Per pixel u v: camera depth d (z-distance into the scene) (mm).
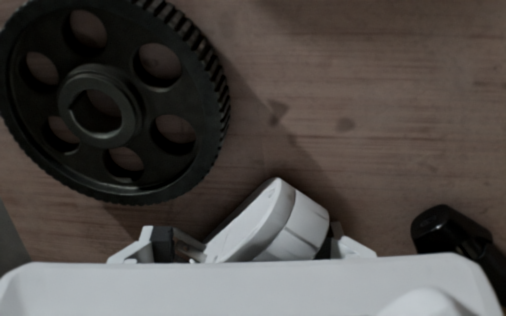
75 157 259
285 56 216
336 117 230
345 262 211
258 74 224
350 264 209
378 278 200
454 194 244
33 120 249
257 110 235
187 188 250
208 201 274
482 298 184
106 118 248
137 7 197
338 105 226
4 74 228
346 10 200
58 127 262
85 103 243
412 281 197
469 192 241
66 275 203
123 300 190
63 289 195
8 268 1823
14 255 1761
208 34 216
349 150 239
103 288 196
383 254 276
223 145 250
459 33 196
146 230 255
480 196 241
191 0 208
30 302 186
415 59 206
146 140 244
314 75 219
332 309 184
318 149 242
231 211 275
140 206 286
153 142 245
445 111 218
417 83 213
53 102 240
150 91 227
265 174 256
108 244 311
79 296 191
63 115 233
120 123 242
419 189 245
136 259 237
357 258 215
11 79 236
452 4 190
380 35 203
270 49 216
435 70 208
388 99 220
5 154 281
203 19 212
